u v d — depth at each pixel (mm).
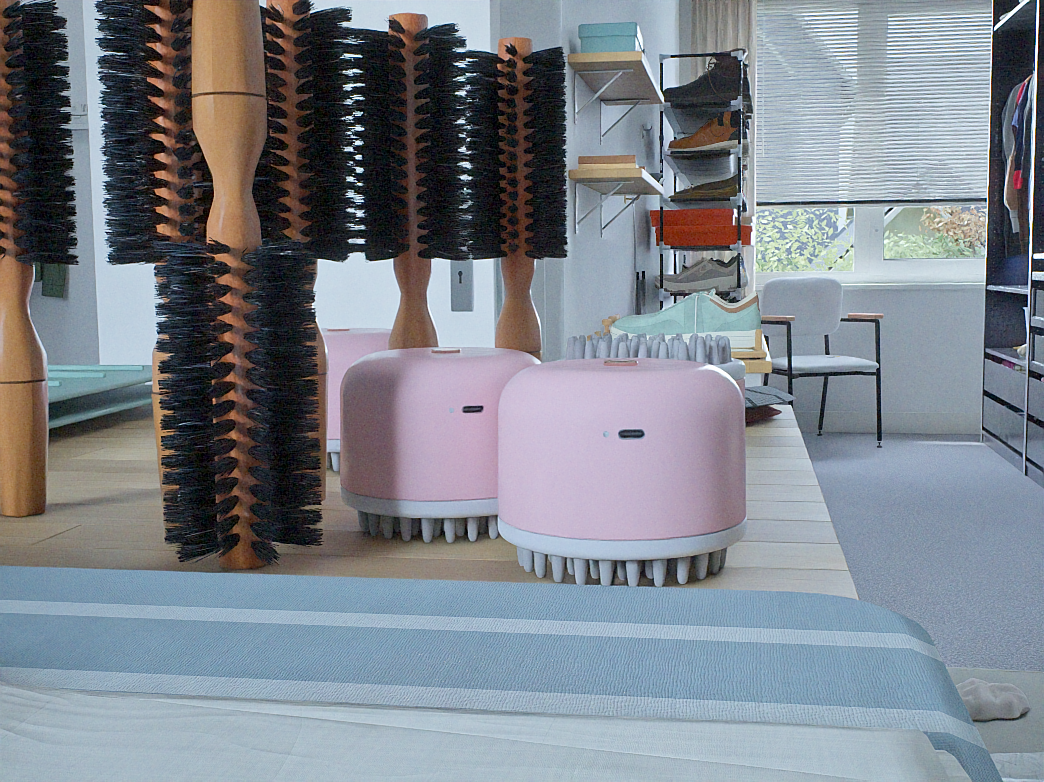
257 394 451
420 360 499
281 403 455
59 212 563
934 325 6793
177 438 444
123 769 189
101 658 255
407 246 615
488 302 2107
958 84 6606
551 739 199
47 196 553
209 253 434
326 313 2244
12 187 550
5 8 531
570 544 424
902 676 238
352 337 671
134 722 210
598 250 2965
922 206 6692
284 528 462
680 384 425
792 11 6715
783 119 6769
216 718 211
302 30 553
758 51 6754
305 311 465
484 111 673
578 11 2570
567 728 204
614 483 418
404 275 624
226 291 441
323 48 559
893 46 6635
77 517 561
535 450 430
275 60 543
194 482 462
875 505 4898
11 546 505
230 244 449
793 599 292
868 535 4376
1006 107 6213
